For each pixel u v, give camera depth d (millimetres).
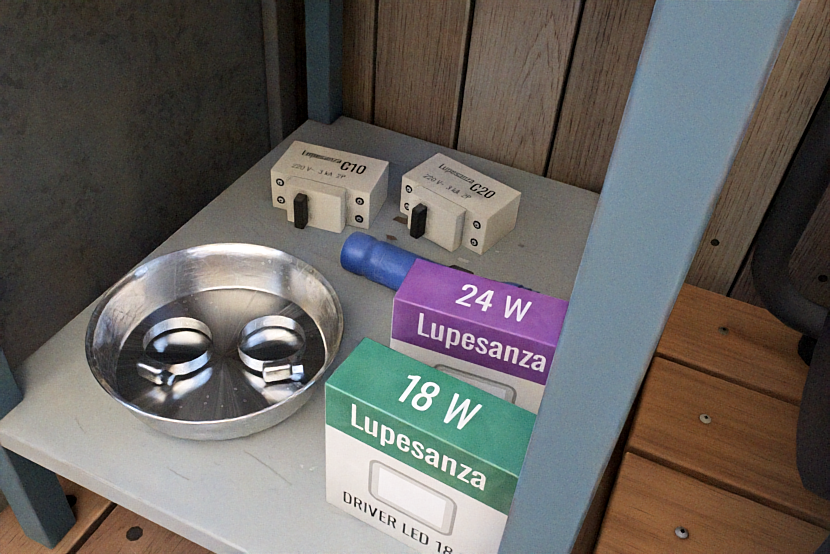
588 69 652
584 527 573
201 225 585
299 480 424
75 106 498
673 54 150
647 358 200
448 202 572
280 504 412
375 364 359
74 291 556
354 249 536
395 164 669
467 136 743
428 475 351
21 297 510
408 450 347
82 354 481
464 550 374
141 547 536
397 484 369
